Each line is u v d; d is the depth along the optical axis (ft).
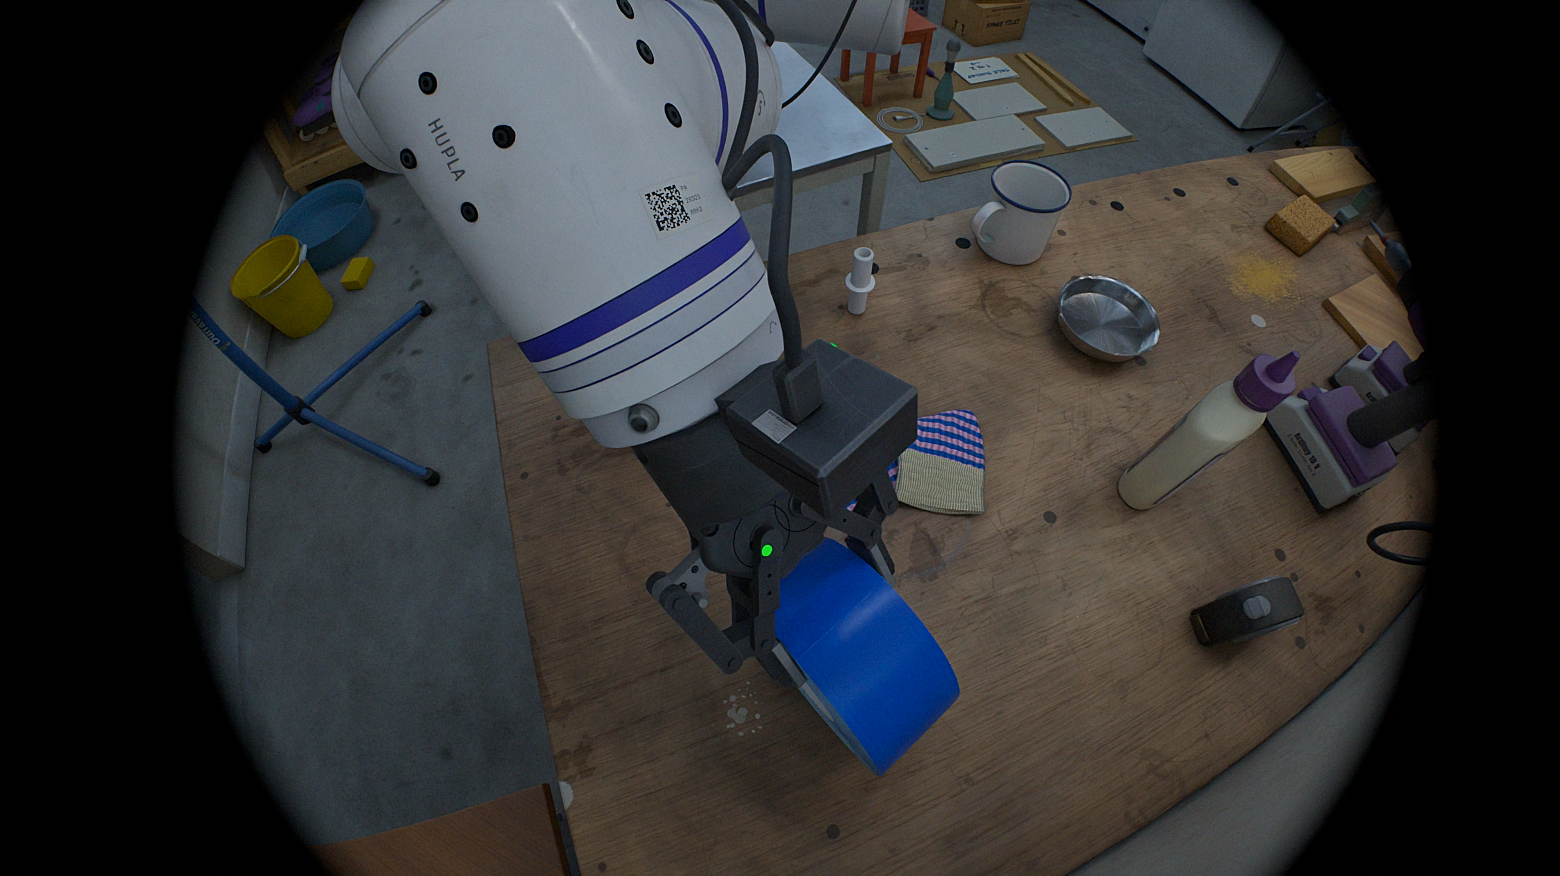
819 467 0.471
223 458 4.438
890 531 1.522
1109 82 8.418
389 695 3.919
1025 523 1.539
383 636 4.131
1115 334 1.825
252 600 4.195
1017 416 1.707
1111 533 1.527
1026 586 1.453
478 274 0.572
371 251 6.248
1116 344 1.804
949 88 7.218
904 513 1.548
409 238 6.342
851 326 1.868
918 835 1.177
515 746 3.803
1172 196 2.278
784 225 0.421
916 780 1.233
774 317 0.710
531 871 1.424
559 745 1.251
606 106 0.499
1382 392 1.623
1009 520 1.542
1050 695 1.322
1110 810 1.194
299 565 4.375
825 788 1.223
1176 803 1.198
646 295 0.565
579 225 0.521
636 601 1.420
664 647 1.367
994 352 1.825
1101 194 2.255
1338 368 1.844
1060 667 1.354
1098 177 7.069
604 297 0.555
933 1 9.685
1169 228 2.168
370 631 4.144
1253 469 1.631
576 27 0.467
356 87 0.472
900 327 1.869
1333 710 1.170
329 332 5.632
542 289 0.550
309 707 3.823
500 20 0.431
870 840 1.172
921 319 1.888
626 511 1.537
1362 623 1.389
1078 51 8.924
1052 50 8.873
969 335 1.858
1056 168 7.120
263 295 4.854
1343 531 1.531
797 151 2.532
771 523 0.862
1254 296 2.000
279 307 5.129
